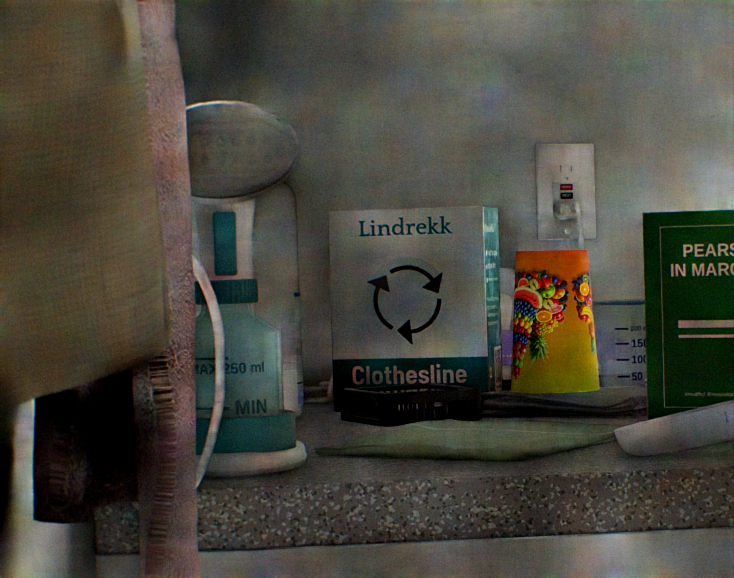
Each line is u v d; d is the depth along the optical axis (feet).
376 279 6.062
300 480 4.160
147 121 0.944
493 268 6.122
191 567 2.560
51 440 2.329
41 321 0.880
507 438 4.828
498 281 6.197
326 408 6.295
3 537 2.935
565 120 7.661
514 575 4.147
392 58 7.556
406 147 7.588
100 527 4.027
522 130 7.642
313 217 7.561
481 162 7.630
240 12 7.466
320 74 7.524
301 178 7.544
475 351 6.020
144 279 0.936
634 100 7.690
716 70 7.724
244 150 4.113
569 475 4.149
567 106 7.658
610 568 4.173
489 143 7.629
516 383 5.765
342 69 7.534
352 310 6.085
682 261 5.337
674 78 7.705
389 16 7.542
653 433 4.398
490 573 4.140
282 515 4.074
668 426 4.390
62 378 0.886
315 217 7.562
